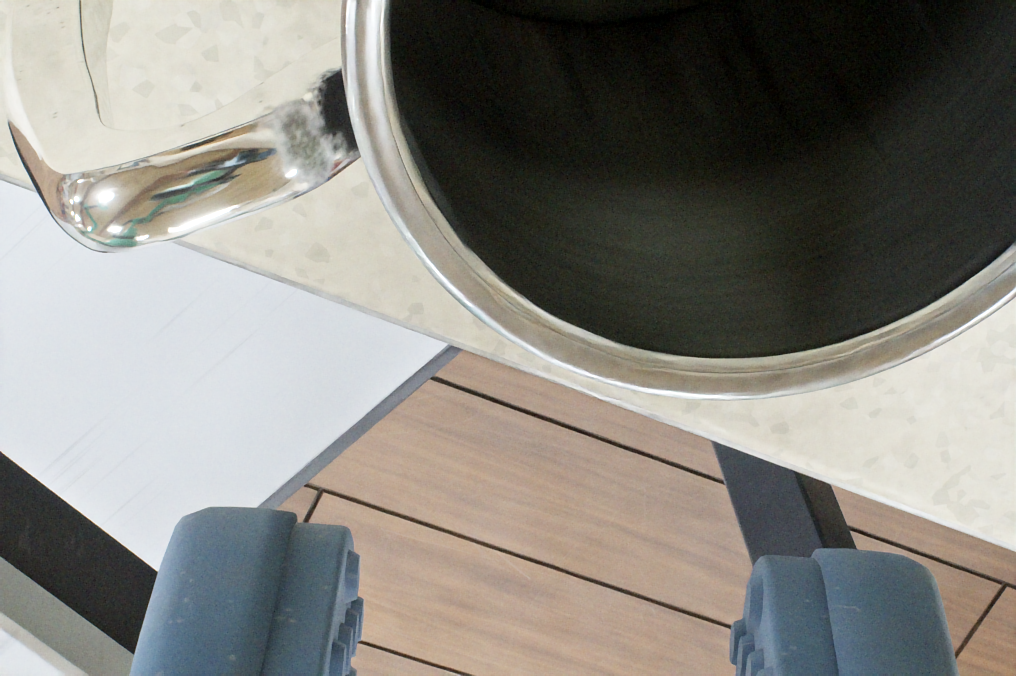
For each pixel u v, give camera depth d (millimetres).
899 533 1528
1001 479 389
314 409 1046
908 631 119
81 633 353
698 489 1490
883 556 126
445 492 1469
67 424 1036
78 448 1043
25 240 985
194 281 1005
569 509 1487
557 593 1522
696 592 1535
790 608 121
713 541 1514
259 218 347
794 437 379
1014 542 397
